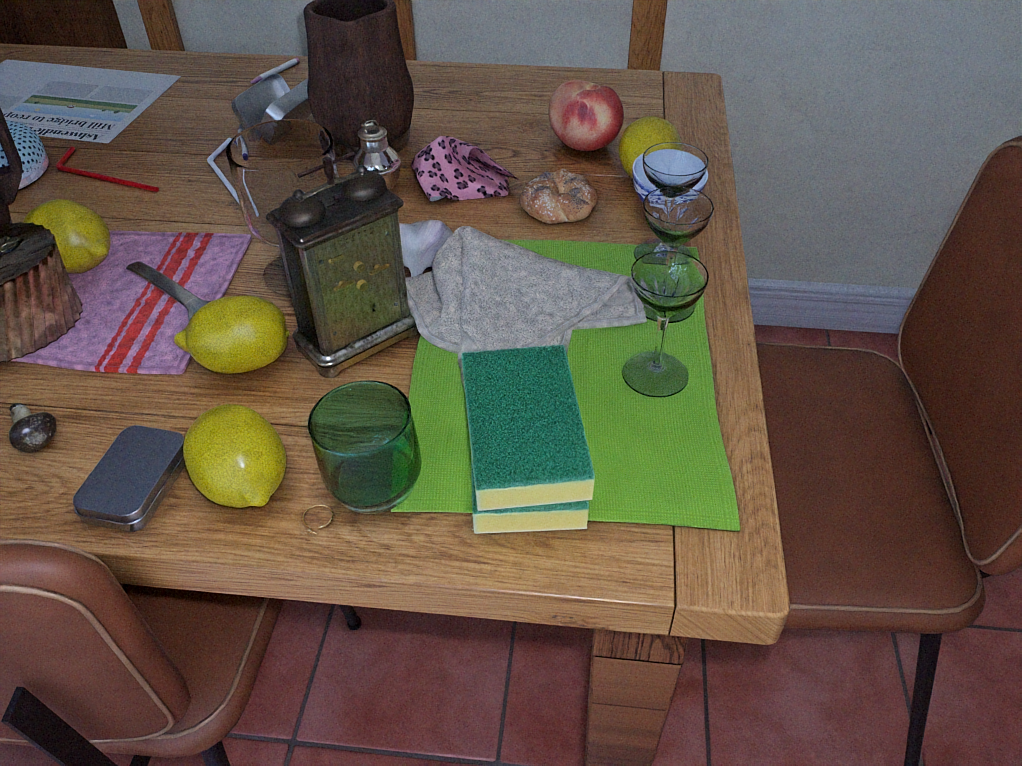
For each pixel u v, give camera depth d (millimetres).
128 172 1109
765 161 1785
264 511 724
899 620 987
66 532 711
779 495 1097
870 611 988
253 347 800
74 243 907
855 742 1348
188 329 809
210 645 956
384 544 700
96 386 832
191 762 1335
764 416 797
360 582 682
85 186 1086
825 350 1292
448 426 788
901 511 1079
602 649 815
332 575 680
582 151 1136
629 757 975
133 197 1067
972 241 1082
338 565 686
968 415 1055
